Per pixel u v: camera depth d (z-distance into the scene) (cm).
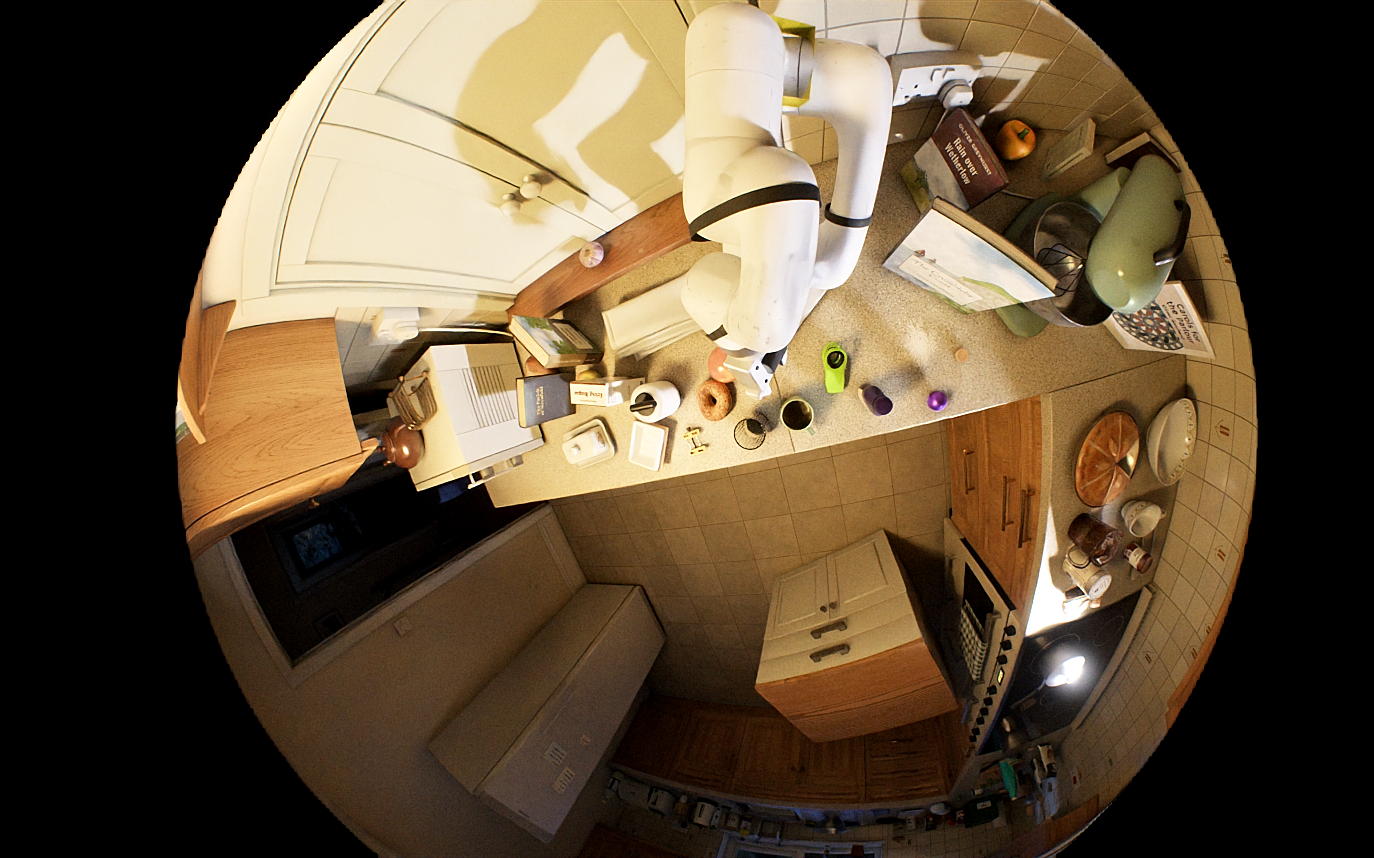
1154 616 34.4
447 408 60.6
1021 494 68.6
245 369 17.1
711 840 135.6
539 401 68.8
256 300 14.9
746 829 136.7
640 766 180.3
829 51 14.8
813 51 15.1
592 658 153.3
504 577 174.5
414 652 104.3
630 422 78.6
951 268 37.9
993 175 28.9
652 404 57.8
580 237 57.5
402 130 16.0
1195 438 24.8
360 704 63.8
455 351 64.4
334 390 35.7
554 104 24.7
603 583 234.7
